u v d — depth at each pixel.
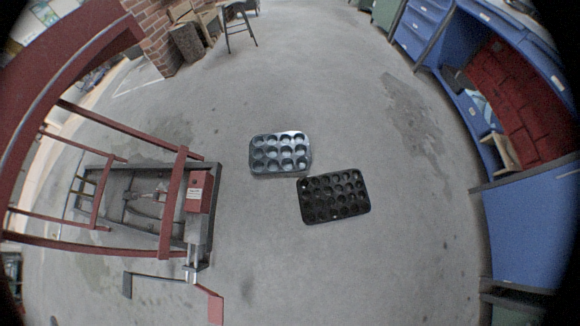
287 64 1.175
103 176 0.718
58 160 1.147
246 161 0.853
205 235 0.647
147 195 0.586
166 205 0.587
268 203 0.759
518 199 0.305
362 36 1.394
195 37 1.164
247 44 1.394
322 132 0.889
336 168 0.800
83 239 0.713
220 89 1.112
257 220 0.732
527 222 0.242
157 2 0.787
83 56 0.127
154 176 0.866
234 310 0.572
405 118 0.898
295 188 0.777
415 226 0.645
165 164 0.821
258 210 0.749
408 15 0.867
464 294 0.441
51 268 0.585
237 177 0.821
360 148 0.834
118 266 0.648
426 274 0.542
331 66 1.138
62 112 1.462
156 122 1.057
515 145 0.490
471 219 0.596
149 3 0.714
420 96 0.982
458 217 0.618
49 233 0.732
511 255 0.288
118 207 0.801
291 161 0.816
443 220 0.630
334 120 0.917
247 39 1.451
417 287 0.526
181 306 0.575
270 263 0.653
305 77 1.090
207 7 1.272
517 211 0.303
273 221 0.725
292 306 0.570
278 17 1.721
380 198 0.721
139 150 0.967
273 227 0.715
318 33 1.420
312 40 1.346
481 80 0.692
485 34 0.470
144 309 0.554
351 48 1.265
